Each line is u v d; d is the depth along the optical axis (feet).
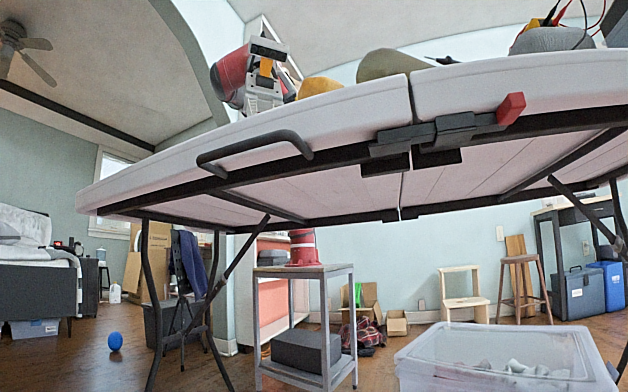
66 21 5.052
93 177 10.430
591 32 5.177
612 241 1.136
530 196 2.201
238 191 1.717
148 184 1.143
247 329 5.324
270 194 1.851
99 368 3.539
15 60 5.314
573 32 0.796
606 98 0.476
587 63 0.492
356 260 7.796
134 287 9.446
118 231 11.832
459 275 6.430
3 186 6.097
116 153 11.800
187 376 3.972
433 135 0.696
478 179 1.728
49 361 3.157
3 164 6.109
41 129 7.782
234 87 2.016
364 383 3.810
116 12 5.477
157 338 2.069
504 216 6.089
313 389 3.003
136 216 2.016
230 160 0.935
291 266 3.717
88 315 6.814
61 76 6.902
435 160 0.923
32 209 7.308
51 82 6.020
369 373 4.150
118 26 5.926
